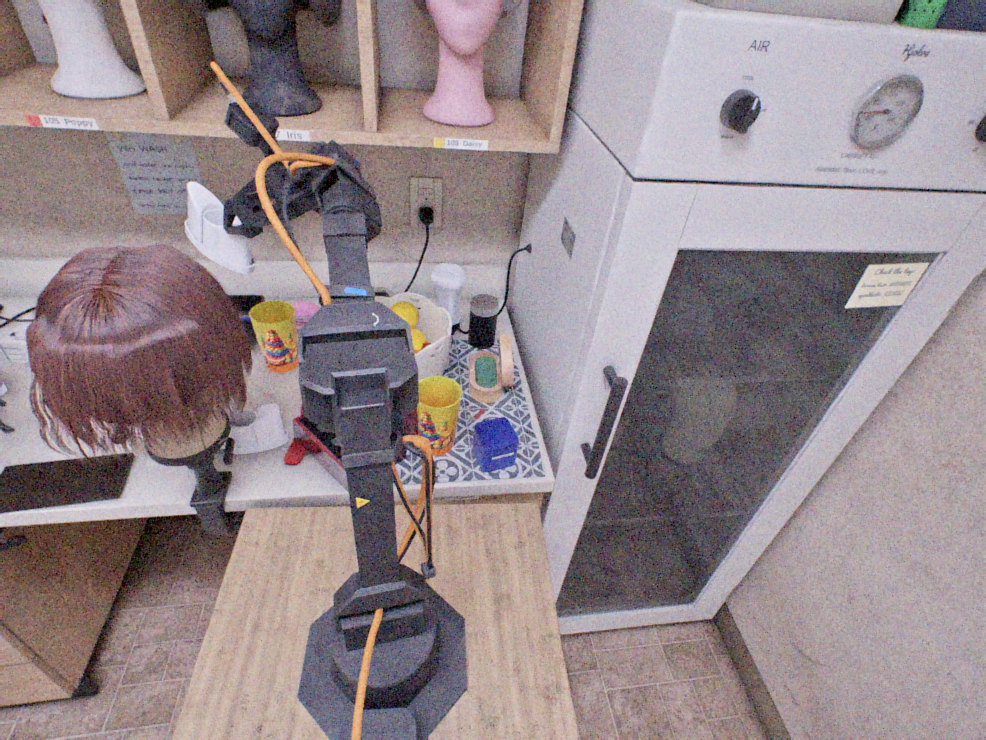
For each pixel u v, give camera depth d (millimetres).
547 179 1003
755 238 714
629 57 637
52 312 545
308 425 912
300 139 793
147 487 837
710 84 575
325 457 859
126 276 557
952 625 932
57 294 548
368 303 509
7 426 888
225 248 768
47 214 1091
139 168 1057
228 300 660
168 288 569
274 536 800
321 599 735
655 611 1467
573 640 1561
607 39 702
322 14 746
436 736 625
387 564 546
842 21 579
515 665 692
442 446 920
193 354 585
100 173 1054
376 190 1151
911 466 998
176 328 566
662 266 722
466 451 950
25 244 1124
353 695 608
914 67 594
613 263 708
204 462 775
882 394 974
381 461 463
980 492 881
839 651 1175
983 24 618
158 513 830
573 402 885
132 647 1442
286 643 687
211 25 920
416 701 643
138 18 680
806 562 1265
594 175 759
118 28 905
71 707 1328
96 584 1356
